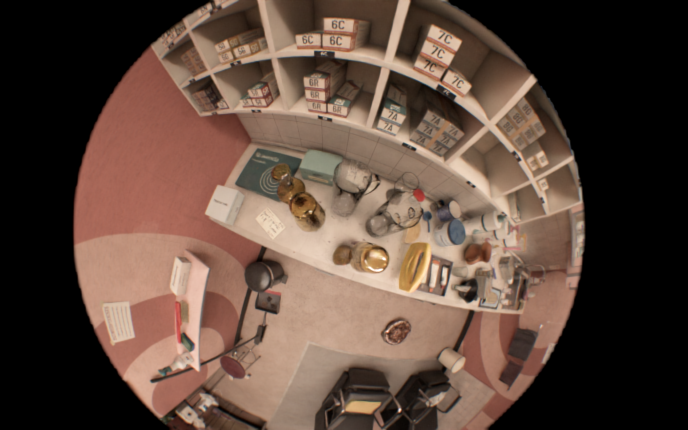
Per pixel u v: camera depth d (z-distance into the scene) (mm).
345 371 1169
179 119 240
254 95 227
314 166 526
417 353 1210
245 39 93
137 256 220
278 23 64
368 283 541
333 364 1209
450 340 1216
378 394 748
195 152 386
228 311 977
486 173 245
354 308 1346
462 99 100
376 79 235
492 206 402
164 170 279
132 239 196
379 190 613
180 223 429
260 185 583
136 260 215
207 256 653
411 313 1325
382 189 614
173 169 317
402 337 1201
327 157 535
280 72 162
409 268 479
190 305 426
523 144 70
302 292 1374
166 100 145
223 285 862
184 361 292
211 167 506
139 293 211
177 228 417
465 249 565
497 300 487
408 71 108
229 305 983
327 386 1131
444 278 514
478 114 101
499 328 659
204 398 402
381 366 1192
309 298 1363
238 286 1087
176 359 262
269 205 596
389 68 116
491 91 64
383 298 1364
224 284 873
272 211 591
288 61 155
